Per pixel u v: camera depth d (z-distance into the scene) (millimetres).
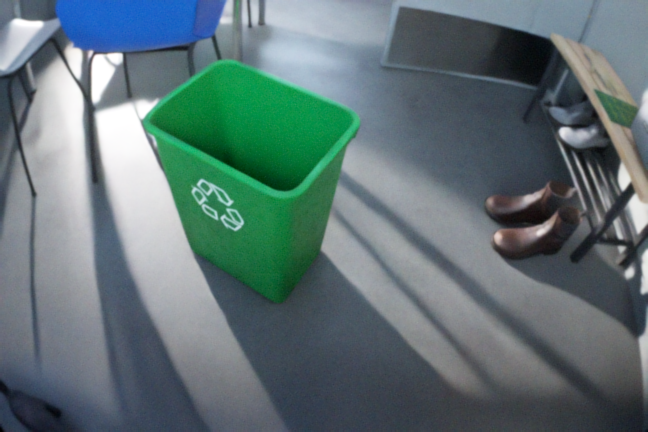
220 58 1472
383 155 1557
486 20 1682
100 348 1016
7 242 1151
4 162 1353
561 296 1270
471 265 1310
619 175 1455
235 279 1198
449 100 1818
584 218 1495
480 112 1797
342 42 2008
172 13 932
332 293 1206
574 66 1350
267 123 1057
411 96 1797
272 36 1983
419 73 1918
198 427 937
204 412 964
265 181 1217
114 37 960
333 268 1255
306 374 1058
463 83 1920
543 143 1734
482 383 1078
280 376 1047
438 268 1292
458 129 1702
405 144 1606
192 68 1139
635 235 1281
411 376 1079
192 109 972
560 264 1348
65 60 1294
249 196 819
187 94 928
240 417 969
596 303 1263
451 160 1585
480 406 1037
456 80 1927
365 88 1792
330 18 2155
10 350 937
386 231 1355
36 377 915
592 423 991
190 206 1006
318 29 2066
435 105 1781
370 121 1663
